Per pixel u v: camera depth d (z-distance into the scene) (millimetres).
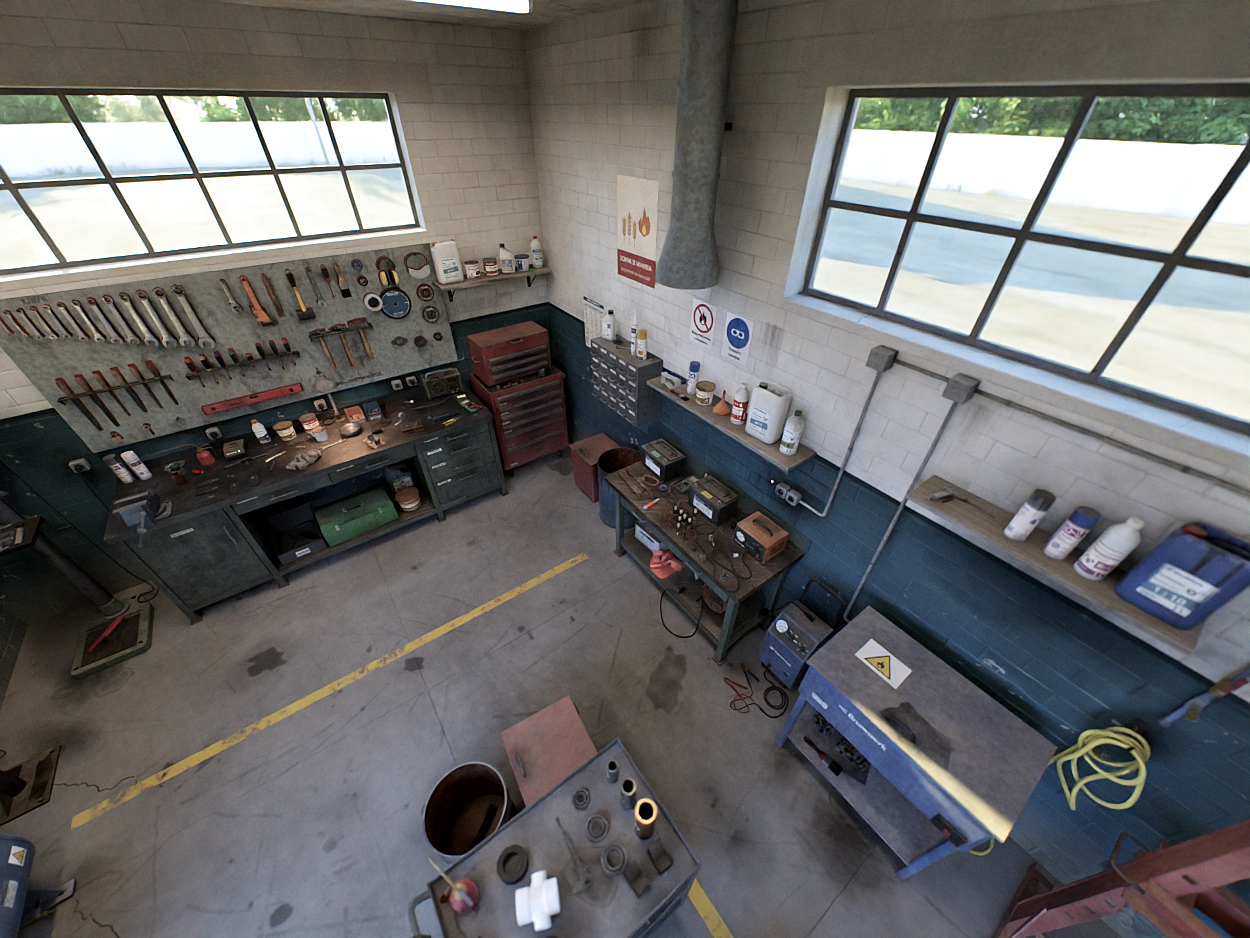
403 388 3900
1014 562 1821
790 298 2240
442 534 3910
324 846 2246
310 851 2230
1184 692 1531
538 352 4078
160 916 2038
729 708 2793
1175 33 1090
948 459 1886
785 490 2639
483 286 3862
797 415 2262
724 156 2222
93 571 3248
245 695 2821
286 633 3158
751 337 2486
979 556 1928
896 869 2199
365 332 3480
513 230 3774
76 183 2445
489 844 1611
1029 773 1734
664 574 3356
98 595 3070
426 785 2457
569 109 3032
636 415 3324
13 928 1793
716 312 2627
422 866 2192
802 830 2318
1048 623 1800
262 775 2483
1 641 2923
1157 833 1749
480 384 3978
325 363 3427
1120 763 1704
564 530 3961
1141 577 1390
